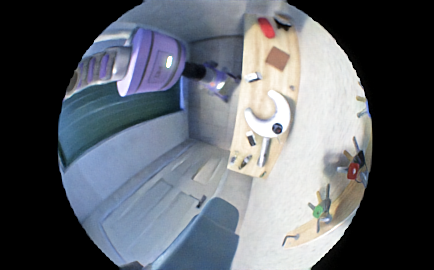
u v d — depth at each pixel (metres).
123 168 0.712
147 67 0.214
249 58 0.301
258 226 0.312
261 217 0.342
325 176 0.097
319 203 0.068
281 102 0.281
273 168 0.477
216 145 1.661
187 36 0.748
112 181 0.560
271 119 0.353
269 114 0.382
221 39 0.834
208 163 1.258
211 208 0.054
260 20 0.135
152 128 1.029
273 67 0.277
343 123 0.058
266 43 0.226
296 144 0.280
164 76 0.317
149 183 0.830
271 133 0.334
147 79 0.262
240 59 0.919
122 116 0.705
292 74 0.252
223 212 0.055
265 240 0.185
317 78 0.125
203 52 1.027
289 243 0.077
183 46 0.289
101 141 0.471
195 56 1.097
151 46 0.161
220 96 1.015
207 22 0.461
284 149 0.392
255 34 0.217
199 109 1.497
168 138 1.347
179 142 1.624
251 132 0.448
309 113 0.204
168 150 1.405
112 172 0.570
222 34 0.722
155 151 1.157
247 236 0.348
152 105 1.062
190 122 1.681
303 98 0.241
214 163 1.268
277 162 0.443
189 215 0.626
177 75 0.373
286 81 0.282
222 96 1.016
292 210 0.164
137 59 0.156
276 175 0.399
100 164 0.430
